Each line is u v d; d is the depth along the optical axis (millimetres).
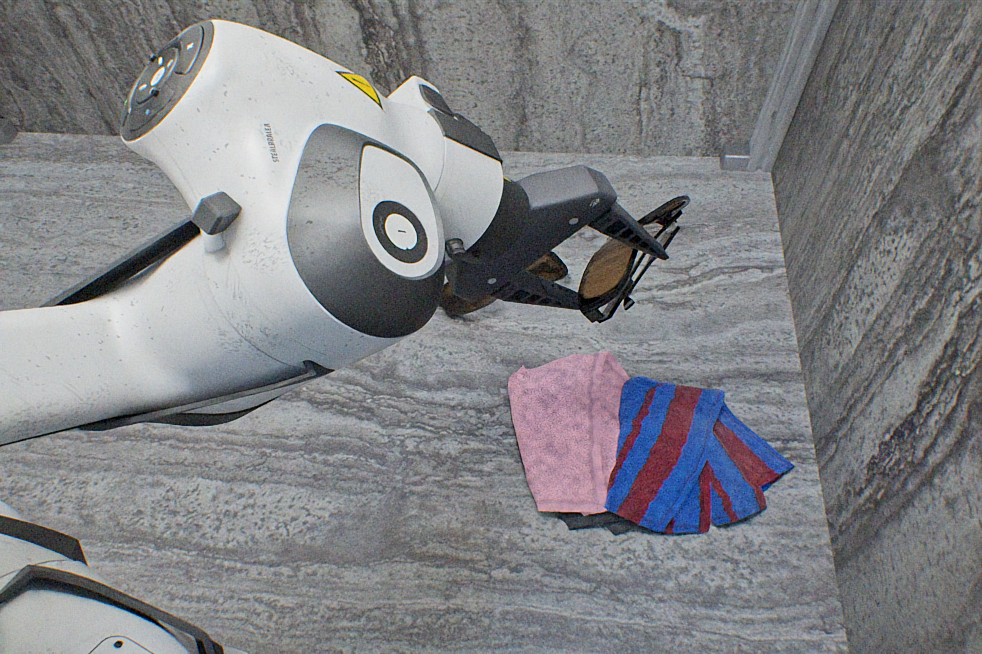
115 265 393
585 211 527
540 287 609
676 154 1115
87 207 1083
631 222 564
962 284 575
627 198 1072
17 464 860
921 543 609
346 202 351
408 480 838
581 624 749
